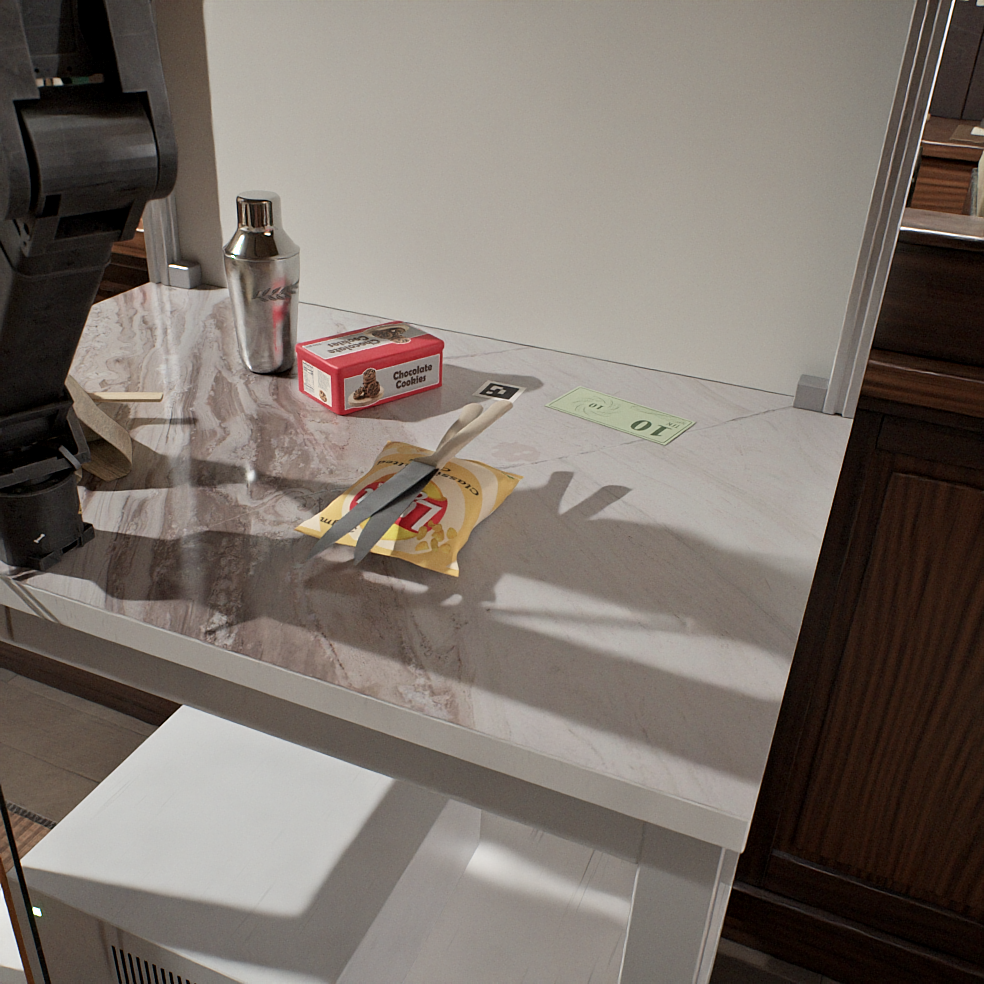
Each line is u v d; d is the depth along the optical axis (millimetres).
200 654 660
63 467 710
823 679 1276
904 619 1189
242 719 688
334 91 1100
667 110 976
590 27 970
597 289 1082
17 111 462
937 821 1290
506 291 1124
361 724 629
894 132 882
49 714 1858
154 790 1161
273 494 823
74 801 1680
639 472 886
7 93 450
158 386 999
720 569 756
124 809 1134
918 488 1115
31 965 1115
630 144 1003
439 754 628
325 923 1017
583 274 1081
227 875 1063
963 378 1011
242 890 1047
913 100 872
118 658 712
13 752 1770
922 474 1115
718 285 1030
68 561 726
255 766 1201
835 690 1267
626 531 798
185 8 1126
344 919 1022
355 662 642
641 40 958
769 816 1390
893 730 1258
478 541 775
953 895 1329
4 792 1690
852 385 991
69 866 1063
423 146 1088
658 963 633
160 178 511
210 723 1261
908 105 875
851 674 1248
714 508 836
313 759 1215
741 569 757
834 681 1265
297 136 1141
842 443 957
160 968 1007
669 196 1010
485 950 1202
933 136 2433
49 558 715
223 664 655
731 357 1057
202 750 1220
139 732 1828
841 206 953
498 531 789
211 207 1227
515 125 1040
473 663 646
